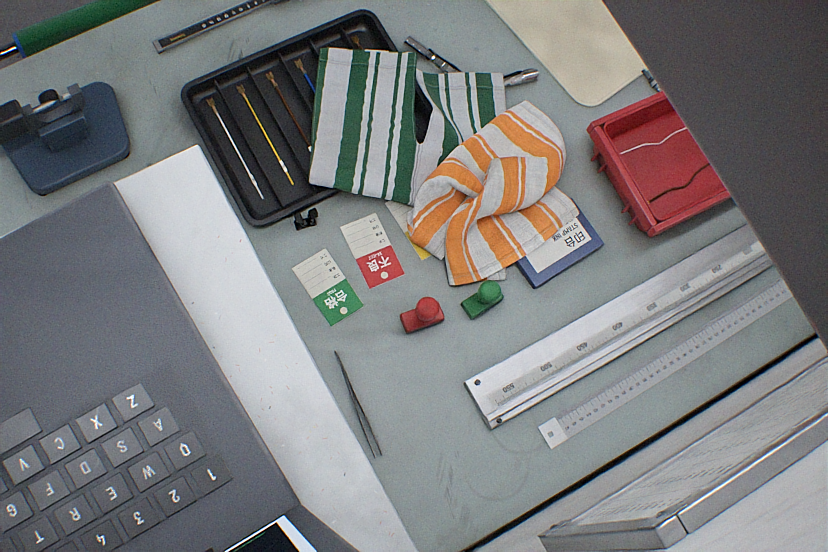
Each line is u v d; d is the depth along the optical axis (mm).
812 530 381
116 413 539
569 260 1113
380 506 562
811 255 71
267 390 573
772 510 455
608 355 1091
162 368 550
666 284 1125
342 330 1070
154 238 590
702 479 598
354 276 1090
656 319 1104
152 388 546
